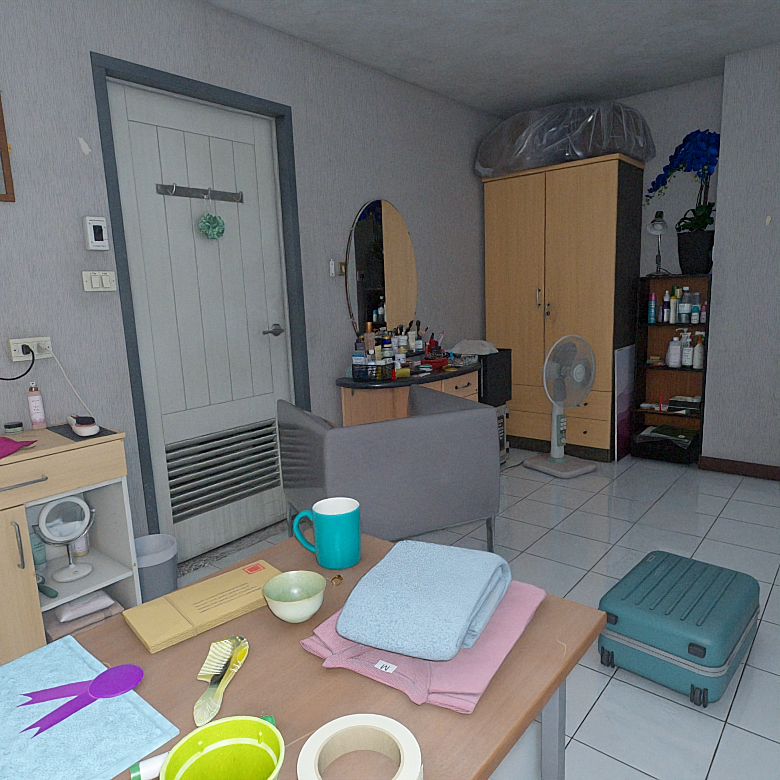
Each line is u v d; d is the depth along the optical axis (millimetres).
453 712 611
